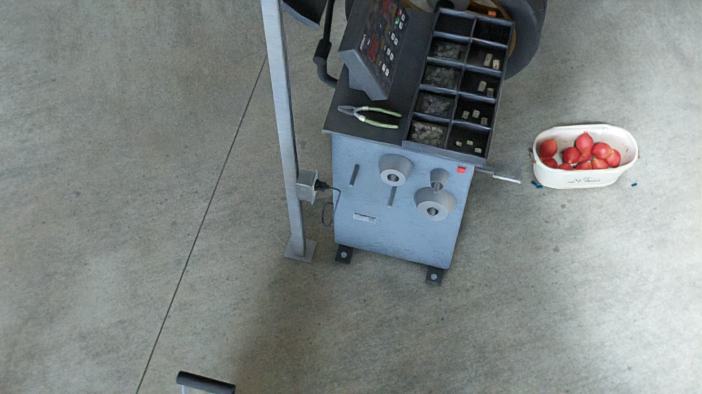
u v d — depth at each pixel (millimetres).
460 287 3263
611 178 3432
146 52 3845
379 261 3319
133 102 3706
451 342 3152
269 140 3604
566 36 3886
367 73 2465
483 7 3157
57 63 3815
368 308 3220
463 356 3124
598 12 3958
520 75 3775
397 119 2624
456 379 3081
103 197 3467
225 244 3358
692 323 3187
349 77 2636
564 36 3886
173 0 4002
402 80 2699
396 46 2612
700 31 3899
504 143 3594
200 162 3550
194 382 1813
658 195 3465
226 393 1804
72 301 3238
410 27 2809
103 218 3418
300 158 3559
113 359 3122
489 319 3197
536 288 3260
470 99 2646
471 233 3379
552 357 3122
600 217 3414
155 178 3511
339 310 3216
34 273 3297
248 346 3146
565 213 3424
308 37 3887
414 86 2687
